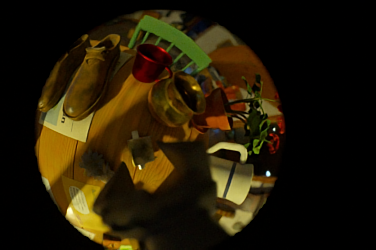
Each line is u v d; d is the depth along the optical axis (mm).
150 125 178
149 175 169
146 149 139
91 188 98
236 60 566
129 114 155
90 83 75
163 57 134
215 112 153
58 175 55
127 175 93
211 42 1145
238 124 1165
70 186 68
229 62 745
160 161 185
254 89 75
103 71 86
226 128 155
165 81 117
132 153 127
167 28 108
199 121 228
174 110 119
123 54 137
